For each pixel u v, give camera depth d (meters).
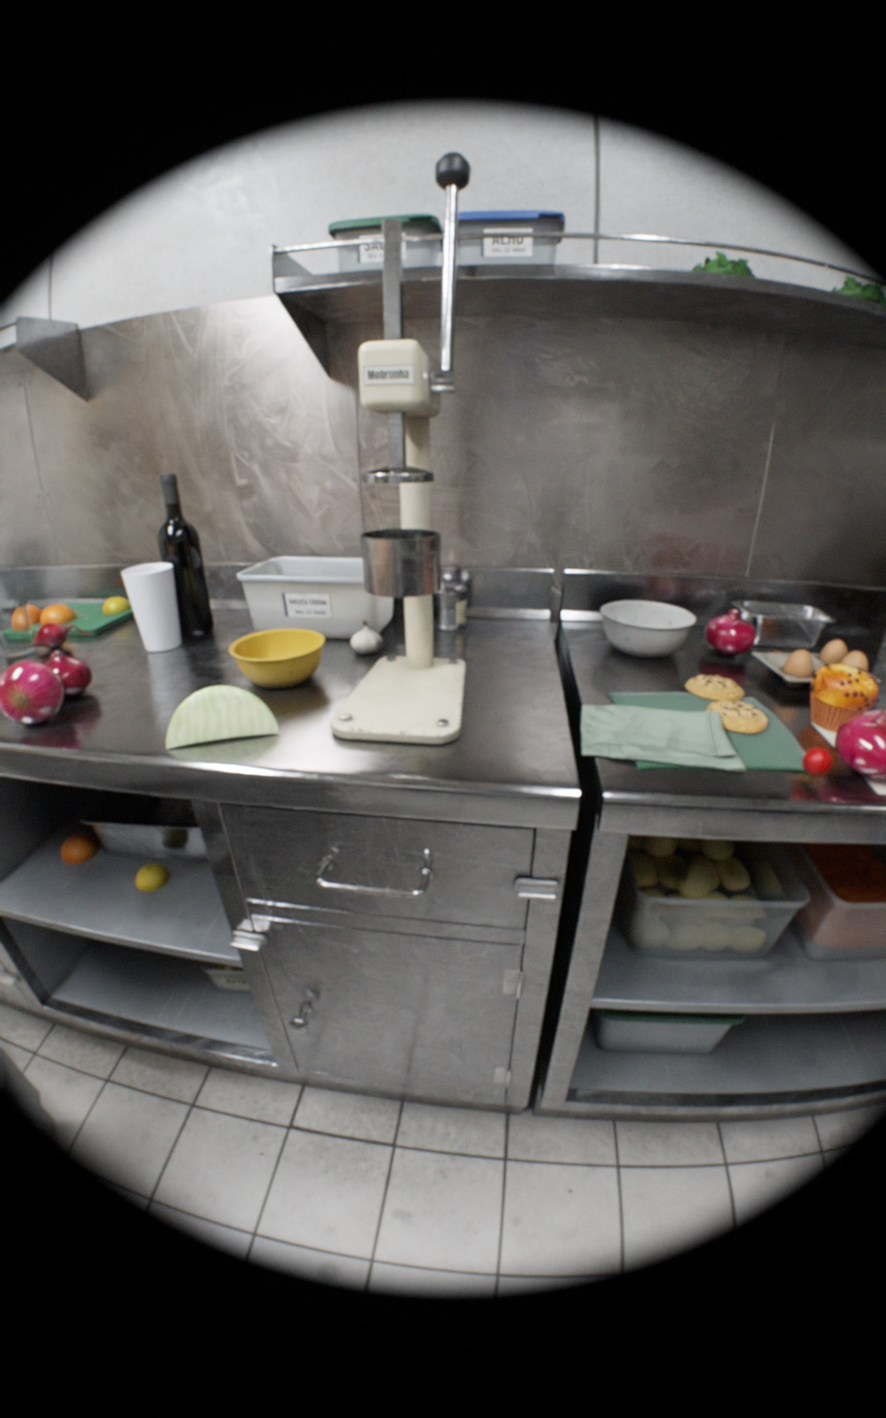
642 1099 0.854
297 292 0.714
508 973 0.707
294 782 0.572
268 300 0.909
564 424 0.956
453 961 0.711
